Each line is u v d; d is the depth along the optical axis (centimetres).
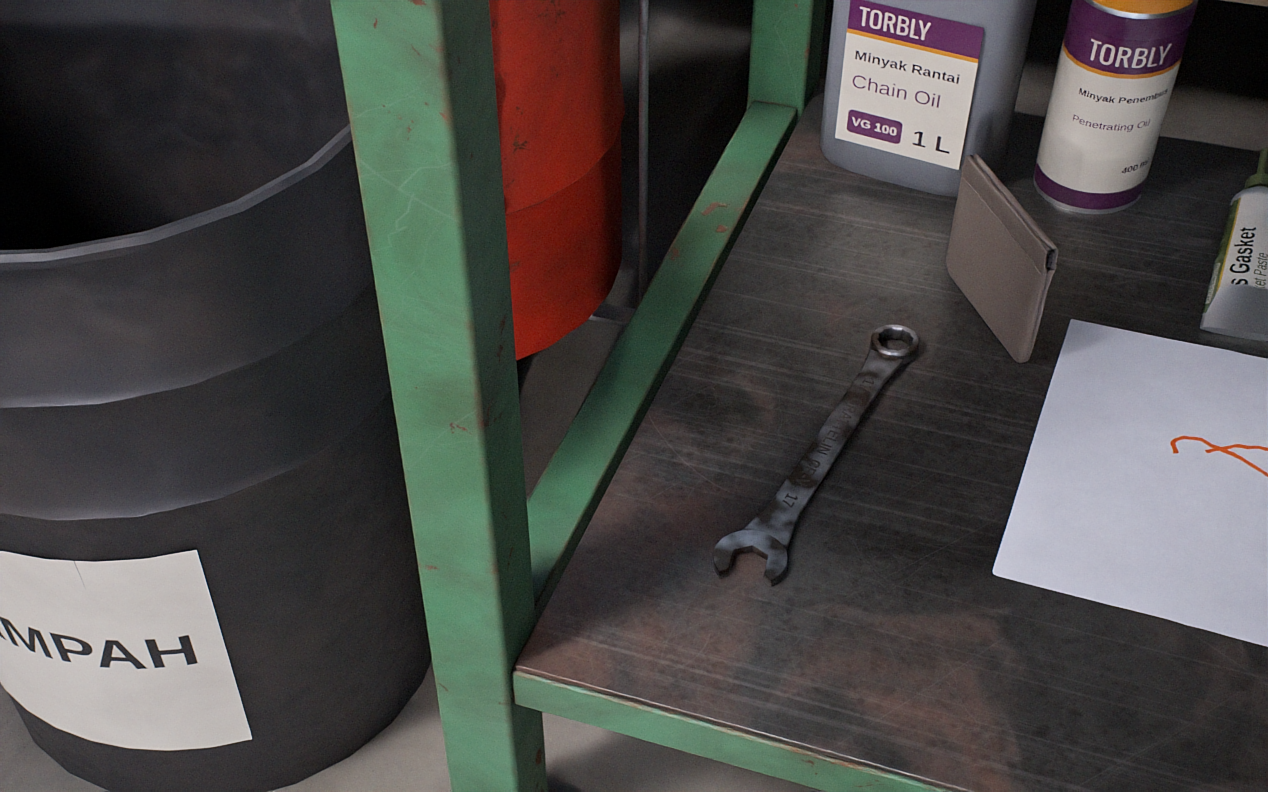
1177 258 106.8
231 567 86.9
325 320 79.4
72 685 93.9
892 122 109.1
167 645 90.1
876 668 84.4
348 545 91.7
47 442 77.8
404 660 104.3
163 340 74.4
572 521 92.1
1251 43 159.9
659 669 84.5
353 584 94.2
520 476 78.3
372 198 63.9
